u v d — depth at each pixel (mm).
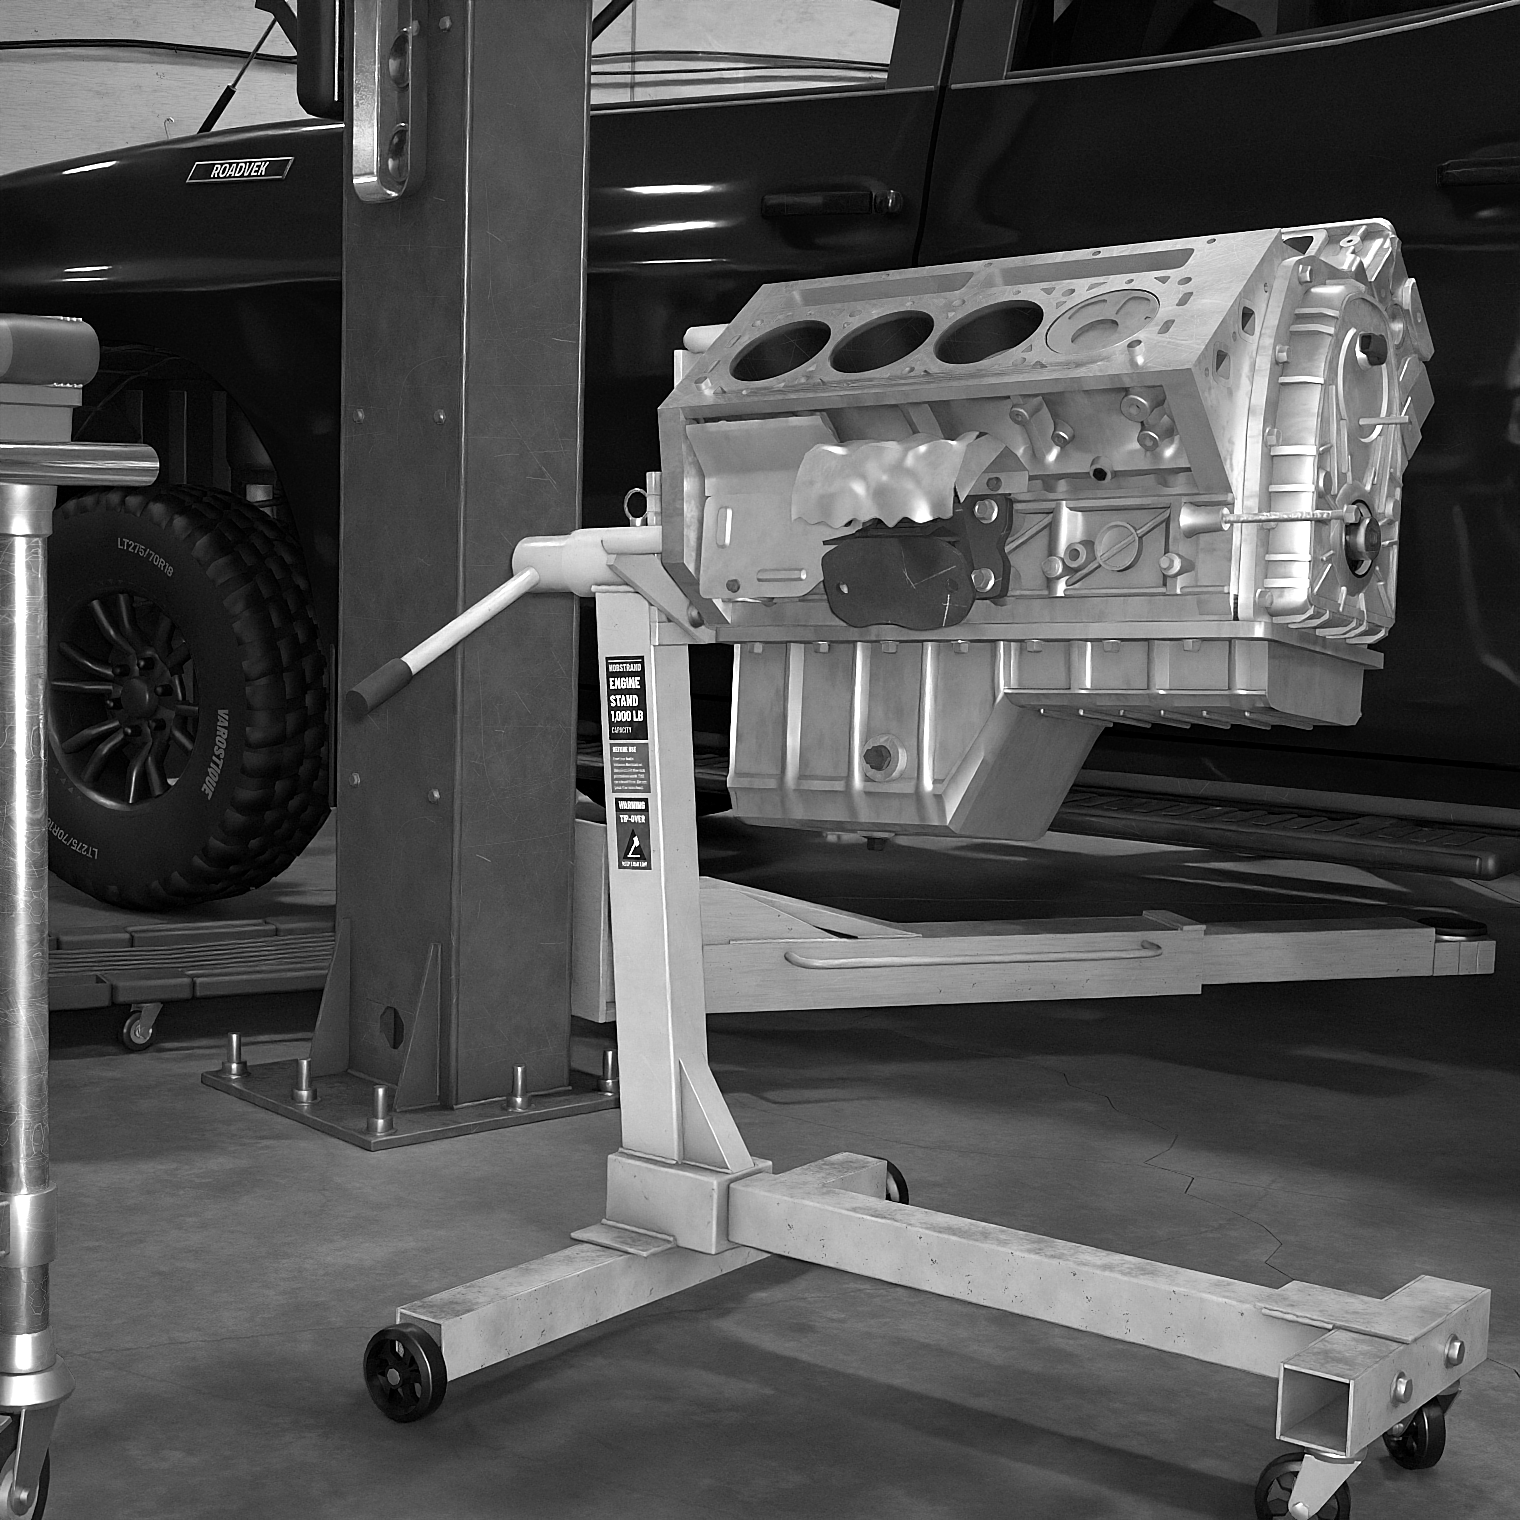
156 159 4786
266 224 4602
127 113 8626
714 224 4073
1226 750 3734
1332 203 3520
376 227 3502
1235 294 2111
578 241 3466
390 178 3447
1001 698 2270
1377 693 3569
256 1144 3333
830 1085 3745
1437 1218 3156
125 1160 3240
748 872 5688
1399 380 2260
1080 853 6125
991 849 6147
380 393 3517
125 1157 3254
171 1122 3430
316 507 4562
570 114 3435
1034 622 2225
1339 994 4524
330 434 4535
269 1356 2553
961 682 2299
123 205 4811
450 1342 2394
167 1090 3600
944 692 2309
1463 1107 3726
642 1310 2725
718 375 2371
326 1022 3640
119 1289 2743
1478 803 3569
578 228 3463
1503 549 3436
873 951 3739
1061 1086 3781
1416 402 2426
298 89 4196
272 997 4235
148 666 4956
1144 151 3682
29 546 1981
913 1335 2672
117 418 5368
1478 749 3517
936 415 2239
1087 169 3728
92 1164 3217
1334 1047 4097
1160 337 2103
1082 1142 3466
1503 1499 2284
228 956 4089
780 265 3988
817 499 2188
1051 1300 2394
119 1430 2349
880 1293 2805
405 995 3551
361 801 3610
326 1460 2293
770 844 6121
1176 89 3673
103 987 3769
